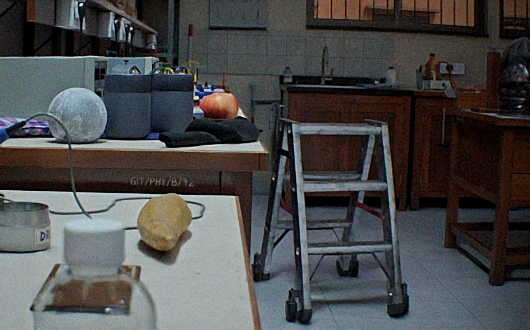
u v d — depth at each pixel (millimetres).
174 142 1328
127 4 3703
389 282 3073
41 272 780
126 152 1309
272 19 5906
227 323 635
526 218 5083
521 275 3607
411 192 5398
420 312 3089
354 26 5865
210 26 5869
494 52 3679
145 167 1311
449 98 5305
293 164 3112
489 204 5657
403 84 5921
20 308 659
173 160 1308
